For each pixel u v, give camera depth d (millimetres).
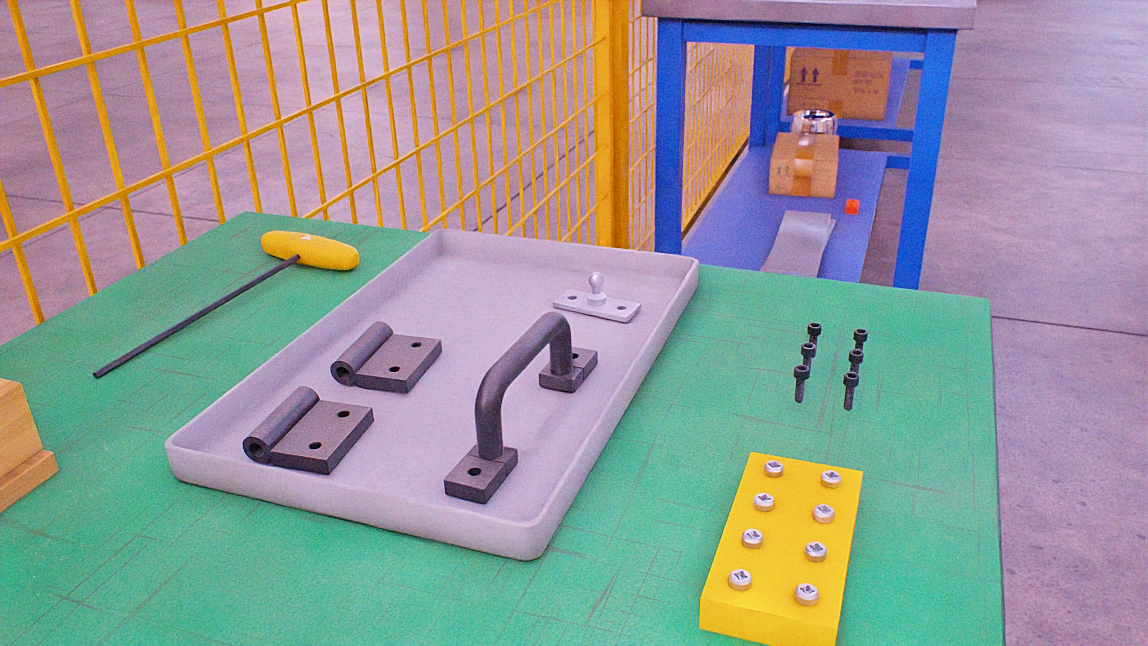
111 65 5289
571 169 3433
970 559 411
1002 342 2221
